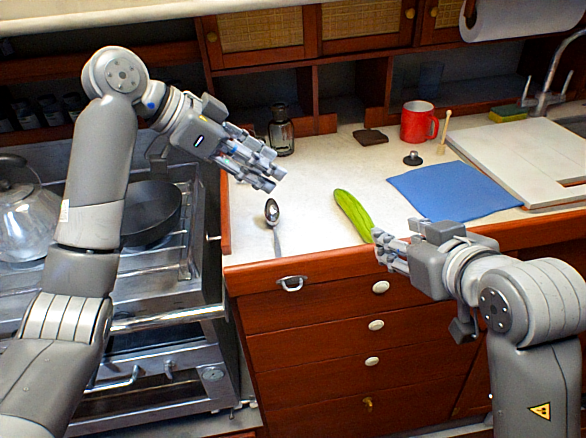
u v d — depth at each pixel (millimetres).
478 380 1026
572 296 291
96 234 441
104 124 431
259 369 823
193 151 507
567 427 305
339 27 907
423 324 814
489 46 1257
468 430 1261
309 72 978
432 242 430
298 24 878
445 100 1184
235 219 778
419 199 779
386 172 879
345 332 787
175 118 483
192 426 1043
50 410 307
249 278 641
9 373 319
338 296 710
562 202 742
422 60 1251
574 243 749
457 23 931
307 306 714
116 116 436
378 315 767
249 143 602
